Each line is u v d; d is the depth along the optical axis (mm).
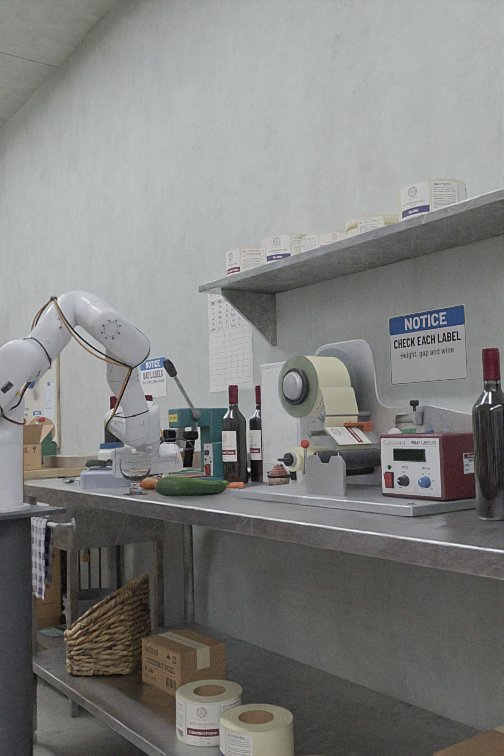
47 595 3590
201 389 3064
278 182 2663
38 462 3442
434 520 1329
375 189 2269
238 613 2824
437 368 2060
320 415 1797
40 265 4618
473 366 1965
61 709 2924
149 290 3447
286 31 2639
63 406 4277
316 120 2498
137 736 1916
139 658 2494
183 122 3217
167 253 3314
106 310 1794
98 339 1804
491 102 1932
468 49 1994
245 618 2787
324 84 2468
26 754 1743
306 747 1817
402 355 2166
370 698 2127
